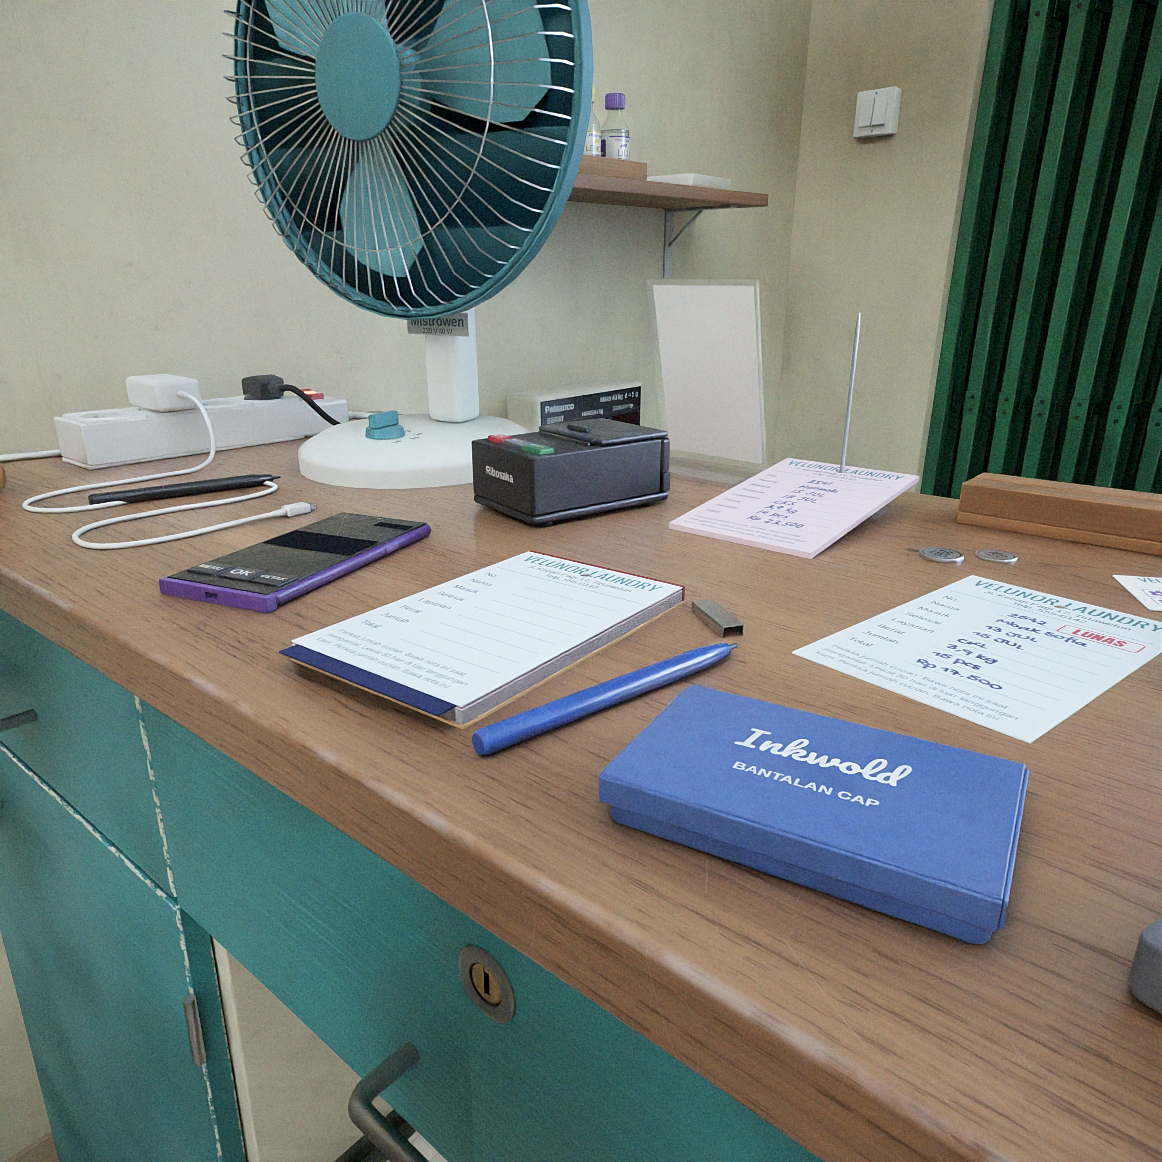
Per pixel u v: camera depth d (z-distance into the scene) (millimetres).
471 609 424
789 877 247
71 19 794
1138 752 316
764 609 448
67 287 833
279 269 985
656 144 1422
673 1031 226
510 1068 315
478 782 297
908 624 427
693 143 1493
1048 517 562
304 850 383
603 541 564
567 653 380
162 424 806
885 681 368
